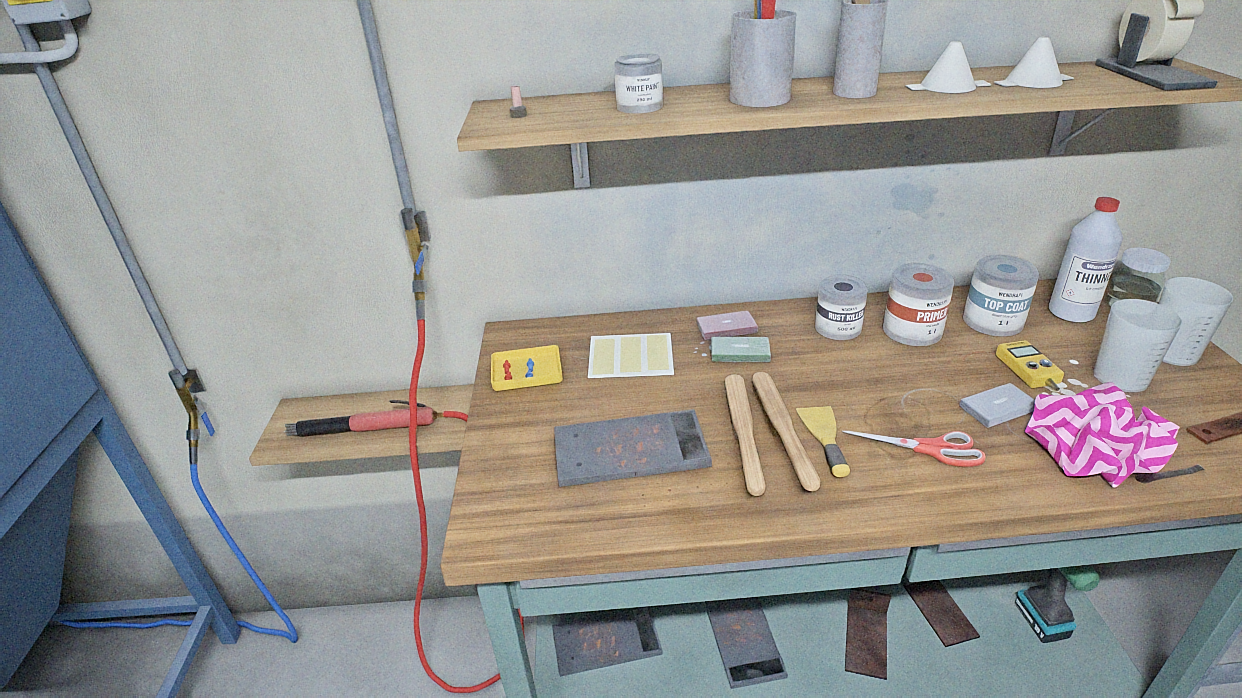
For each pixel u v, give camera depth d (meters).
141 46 1.188
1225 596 1.239
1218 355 1.281
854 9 1.088
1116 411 1.044
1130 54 1.186
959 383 1.257
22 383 1.257
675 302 1.528
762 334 1.424
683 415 1.204
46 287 1.351
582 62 1.248
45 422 1.304
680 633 1.682
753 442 1.101
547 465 1.141
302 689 1.802
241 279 1.438
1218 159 1.415
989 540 1.046
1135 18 1.167
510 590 1.112
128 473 1.570
